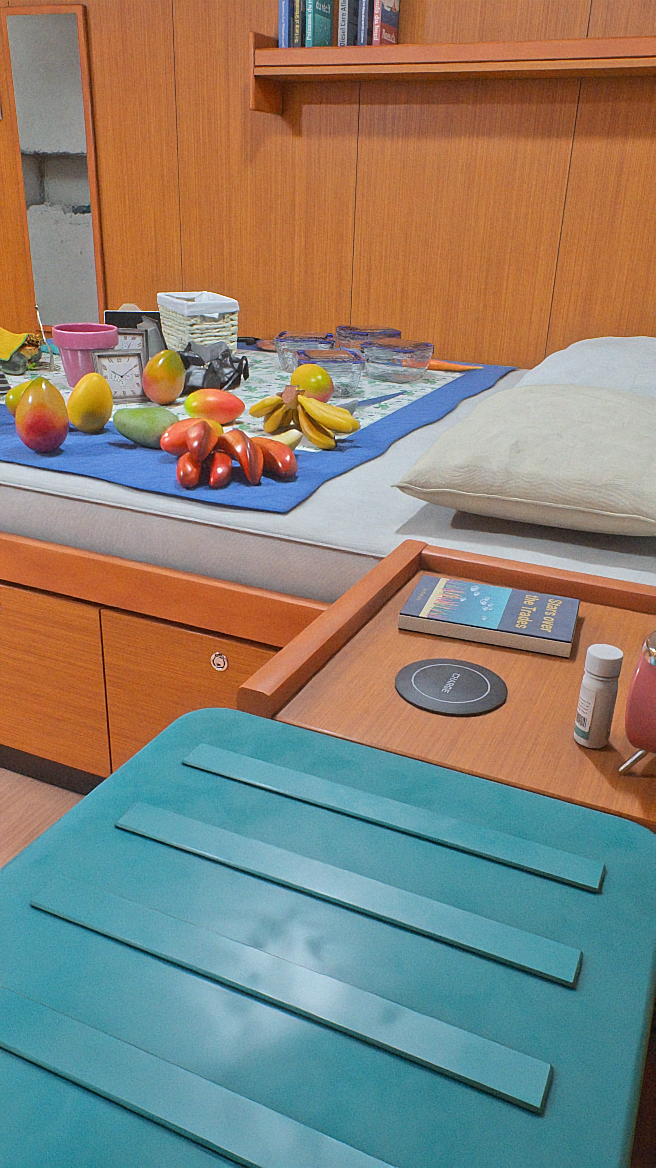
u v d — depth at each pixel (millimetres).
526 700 831
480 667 876
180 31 2642
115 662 1465
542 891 559
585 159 2325
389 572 1042
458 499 1249
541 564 1182
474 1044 454
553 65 2134
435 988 489
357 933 522
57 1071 435
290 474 1442
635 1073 448
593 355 1922
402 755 748
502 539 1258
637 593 1015
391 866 575
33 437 1506
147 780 649
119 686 1480
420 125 2459
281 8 2372
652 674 684
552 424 1316
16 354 2130
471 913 535
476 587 1015
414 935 522
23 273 3168
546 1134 416
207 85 2664
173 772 659
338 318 2747
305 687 839
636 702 688
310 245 2703
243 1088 432
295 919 531
